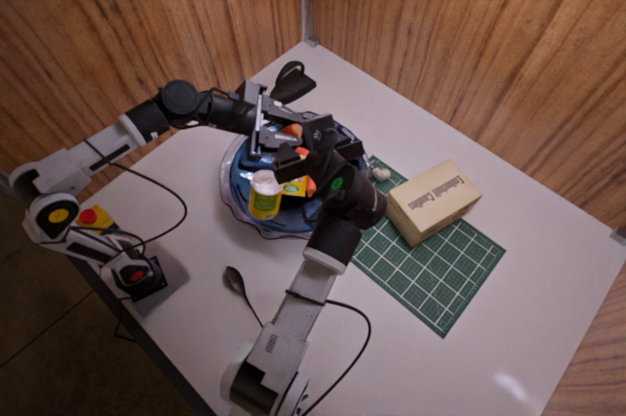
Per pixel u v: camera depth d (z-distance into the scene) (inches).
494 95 38.13
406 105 46.96
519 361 33.08
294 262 37.52
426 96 44.82
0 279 68.95
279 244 38.42
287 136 26.91
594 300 35.53
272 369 16.38
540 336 34.04
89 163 21.83
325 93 47.94
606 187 36.20
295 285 17.44
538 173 40.83
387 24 41.54
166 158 43.44
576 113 33.40
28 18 26.76
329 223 17.68
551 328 34.36
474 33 35.08
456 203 35.92
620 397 24.35
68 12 28.42
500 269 37.02
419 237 36.04
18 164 32.75
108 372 61.52
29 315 65.88
